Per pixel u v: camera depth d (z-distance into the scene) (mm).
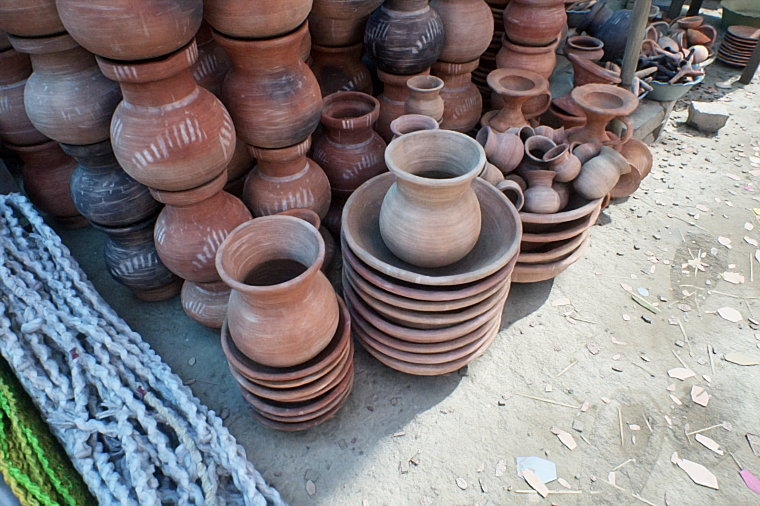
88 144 895
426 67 1150
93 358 802
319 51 1233
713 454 889
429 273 896
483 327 915
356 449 909
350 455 901
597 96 1195
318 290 769
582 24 1674
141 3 621
